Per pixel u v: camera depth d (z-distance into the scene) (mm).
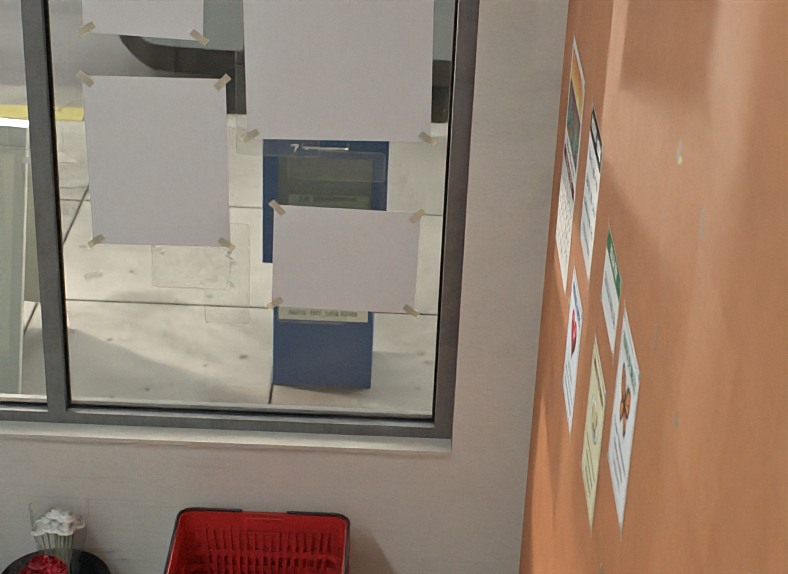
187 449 4382
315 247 4207
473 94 3945
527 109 3941
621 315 2723
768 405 1643
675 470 2155
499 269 4132
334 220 4172
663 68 2392
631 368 2576
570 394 3425
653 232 2421
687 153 2164
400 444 4383
